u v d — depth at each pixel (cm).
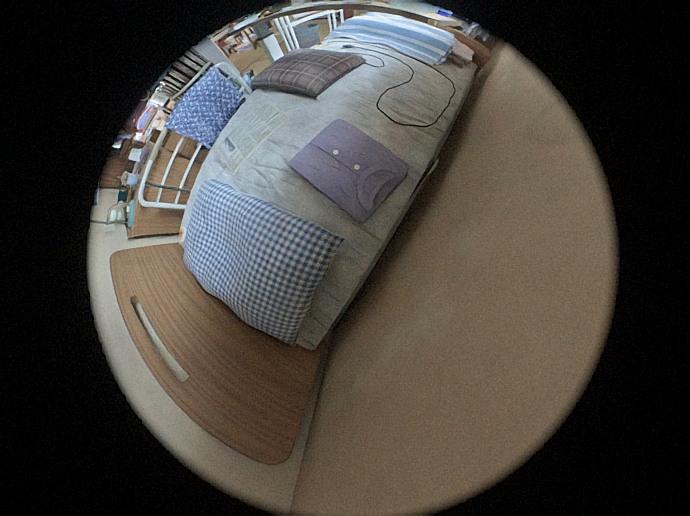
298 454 17.8
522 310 8.1
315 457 15.1
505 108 15.0
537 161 8.5
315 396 40.5
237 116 36.9
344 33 22.4
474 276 16.6
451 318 16.8
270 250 32.6
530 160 9.9
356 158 35.2
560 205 5.6
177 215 50.4
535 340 5.5
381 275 59.4
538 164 8.4
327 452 14.9
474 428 5.0
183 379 16.7
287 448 15.8
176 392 10.2
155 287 23.9
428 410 10.5
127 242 19.8
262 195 41.8
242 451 9.4
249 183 41.4
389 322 32.2
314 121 38.1
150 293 20.8
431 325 19.7
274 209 35.4
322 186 36.9
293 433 20.6
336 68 27.8
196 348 24.1
